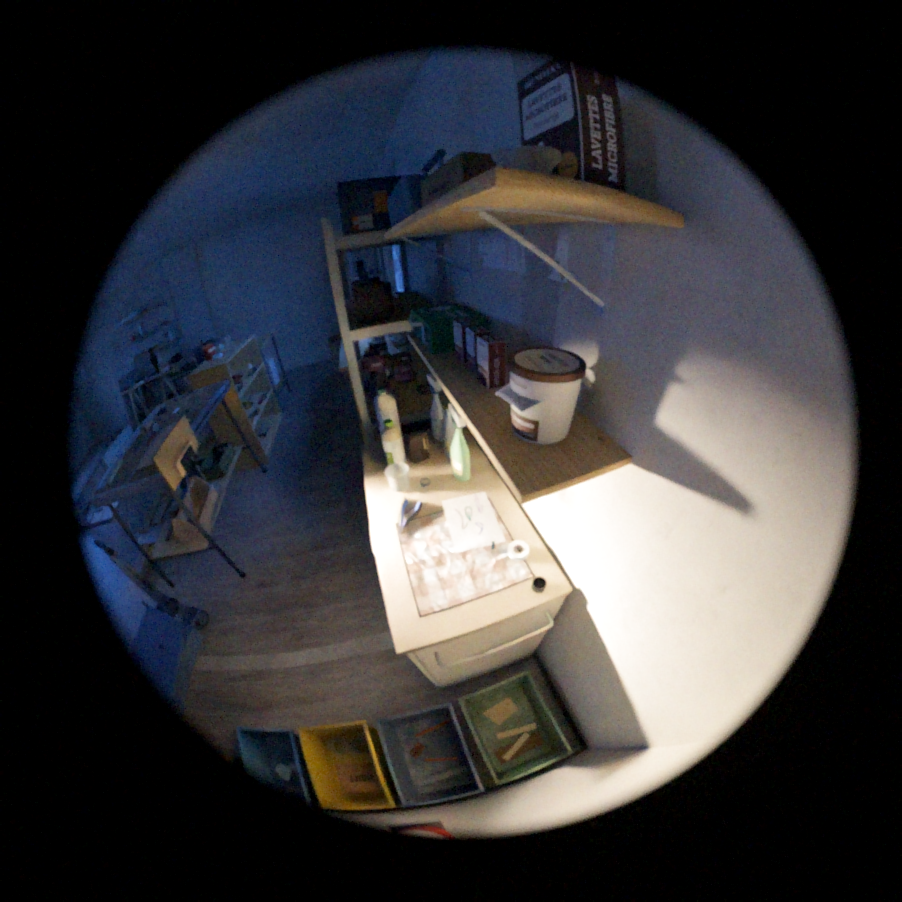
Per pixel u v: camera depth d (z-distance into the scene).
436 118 0.716
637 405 0.410
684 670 0.347
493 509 0.936
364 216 0.857
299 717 0.900
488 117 0.471
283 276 3.618
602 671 0.621
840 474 0.129
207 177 1.062
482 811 0.411
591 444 0.473
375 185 0.801
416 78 0.708
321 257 3.680
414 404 1.406
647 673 0.446
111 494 0.859
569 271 0.466
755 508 0.242
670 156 0.197
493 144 0.510
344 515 1.954
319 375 4.049
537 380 0.402
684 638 0.356
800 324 0.151
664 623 0.405
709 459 0.304
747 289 0.197
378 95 0.834
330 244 0.838
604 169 0.204
